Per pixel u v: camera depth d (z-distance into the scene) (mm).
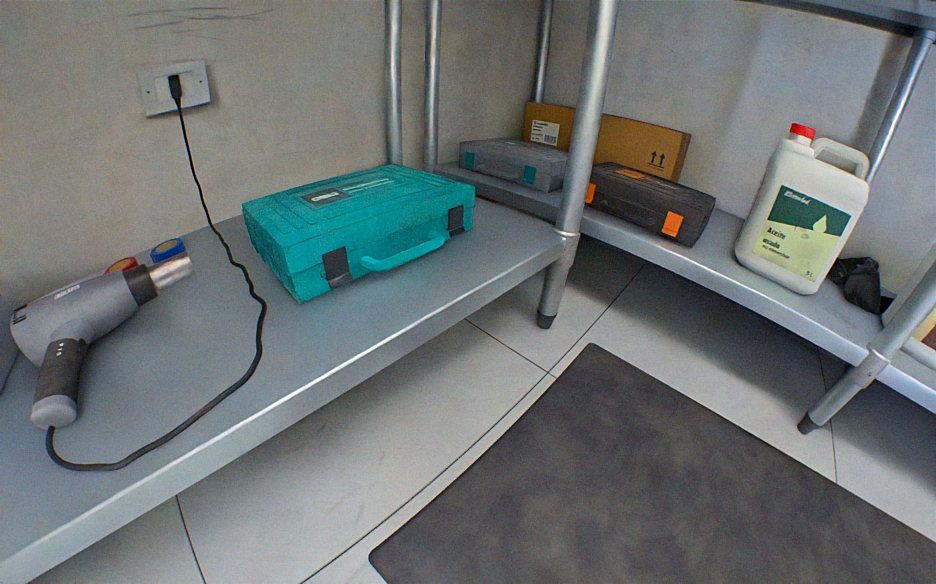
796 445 402
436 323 351
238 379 243
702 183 864
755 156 710
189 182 485
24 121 212
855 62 401
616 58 863
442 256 442
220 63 421
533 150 764
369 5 561
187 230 521
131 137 362
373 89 693
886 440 365
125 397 200
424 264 422
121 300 256
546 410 488
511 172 755
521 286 785
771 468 370
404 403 491
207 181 514
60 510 108
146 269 287
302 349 282
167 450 174
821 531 266
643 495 365
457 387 526
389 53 607
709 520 322
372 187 436
